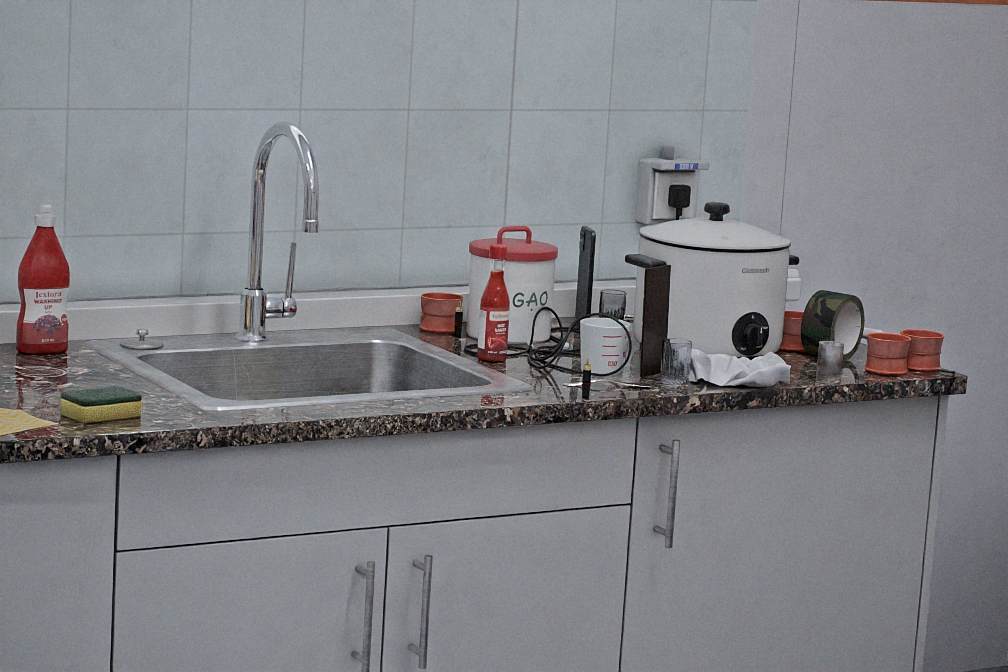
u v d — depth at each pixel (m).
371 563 3.531
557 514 3.731
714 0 4.443
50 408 3.417
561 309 4.337
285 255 4.107
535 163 4.318
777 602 3.981
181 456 3.396
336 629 3.574
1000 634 5.109
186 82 3.960
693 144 4.479
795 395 3.867
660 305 3.885
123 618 3.399
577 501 3.745
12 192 3.848
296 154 4.082
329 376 3.988
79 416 3.341
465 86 4.219
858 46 4.634
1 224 3.849
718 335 3.987
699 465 3.849
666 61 4.416
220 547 3.453
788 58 4.558
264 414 3.460
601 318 3.914
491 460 3.653
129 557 3.386
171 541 3.413
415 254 4.232
